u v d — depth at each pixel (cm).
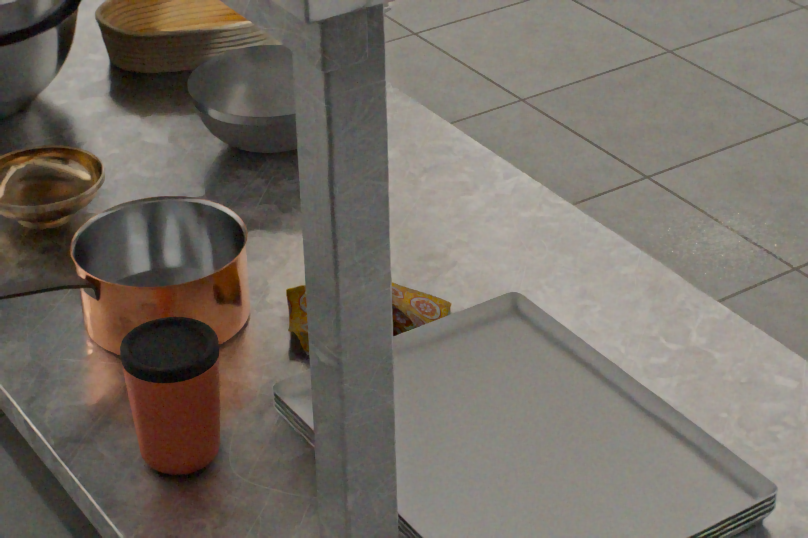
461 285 192.9
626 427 167.5
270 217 206.0
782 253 235.0
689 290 191.3
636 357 180.8
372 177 100.6
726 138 262.5
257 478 165.4
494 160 216.7
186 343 162.2
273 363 181.1
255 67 226.7
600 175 253.7
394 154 218.4
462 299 190.6
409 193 210.2
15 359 182.5
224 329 183.2
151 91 234.4
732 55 286.3
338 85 96.2
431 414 169.7
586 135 264.0
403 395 172.4
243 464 167.2
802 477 164.1
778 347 181.9
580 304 189.3
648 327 185.4
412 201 208.5
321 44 93.9
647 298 190.1
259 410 174.4
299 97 99.1
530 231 202.3
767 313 223.0
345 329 104.7
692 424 165.3
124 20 246.3
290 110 229.0
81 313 189.6
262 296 191.8
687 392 175.6
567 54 287.8
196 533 159.0
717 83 277.9
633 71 282.0
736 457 161.0
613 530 155.0
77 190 208.5
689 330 184.8
